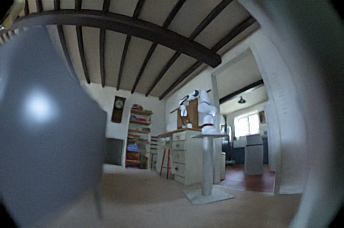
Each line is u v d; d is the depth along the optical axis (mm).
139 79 2814
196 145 1829
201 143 1884
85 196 690
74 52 1789
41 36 92
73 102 276
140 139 2994
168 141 2418
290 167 705
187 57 2158
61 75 199
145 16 1319
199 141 1875
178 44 1622
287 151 791
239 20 1214
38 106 131
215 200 921
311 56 90
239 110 4637
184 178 1667
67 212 356
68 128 253
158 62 2336
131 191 1127
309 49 84
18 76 66
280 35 150
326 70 51
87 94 372
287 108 878
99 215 462
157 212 718
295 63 66
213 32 1534
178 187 1458
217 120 1897
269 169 1672
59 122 209
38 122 132
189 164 1682
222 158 1850
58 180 176
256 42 1273
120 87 3360
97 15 1032
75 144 291
